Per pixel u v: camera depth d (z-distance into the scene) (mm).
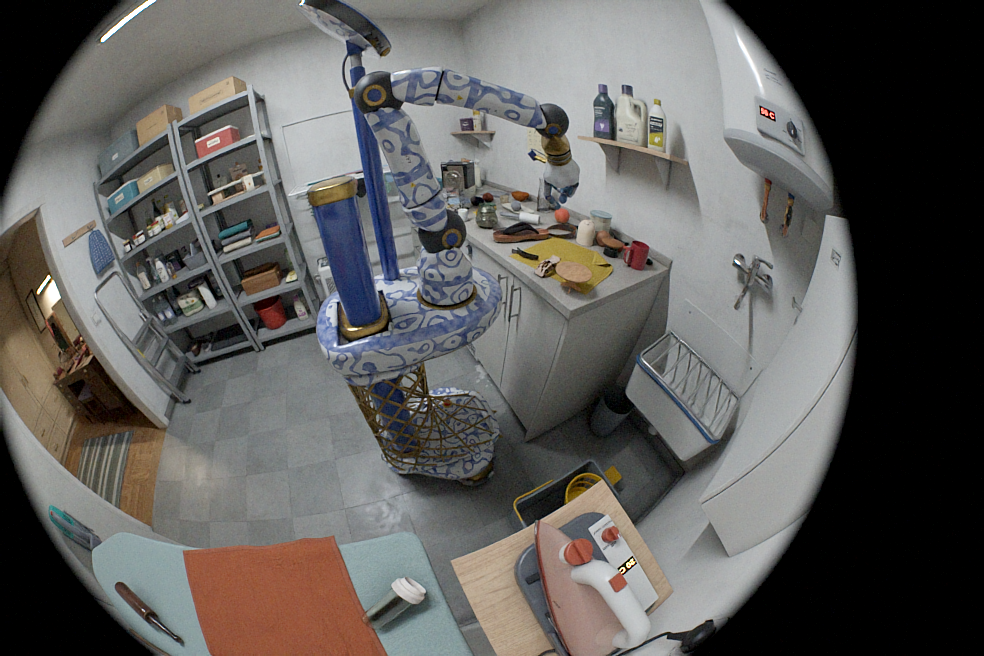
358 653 151
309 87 1418
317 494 1125
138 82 537
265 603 205
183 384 1788
